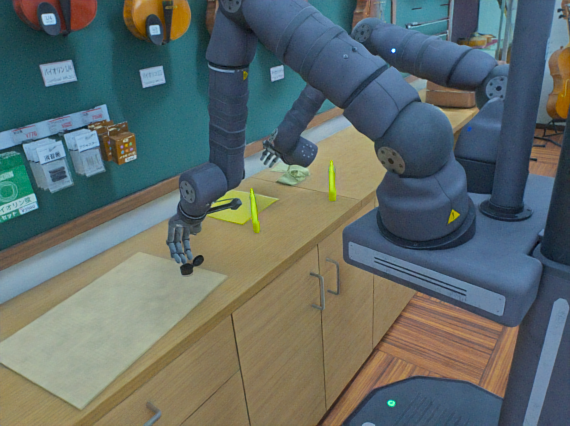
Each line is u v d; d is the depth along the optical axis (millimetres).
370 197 1406
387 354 1835
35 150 896
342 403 1630
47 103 979
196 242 1197
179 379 865
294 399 1281
